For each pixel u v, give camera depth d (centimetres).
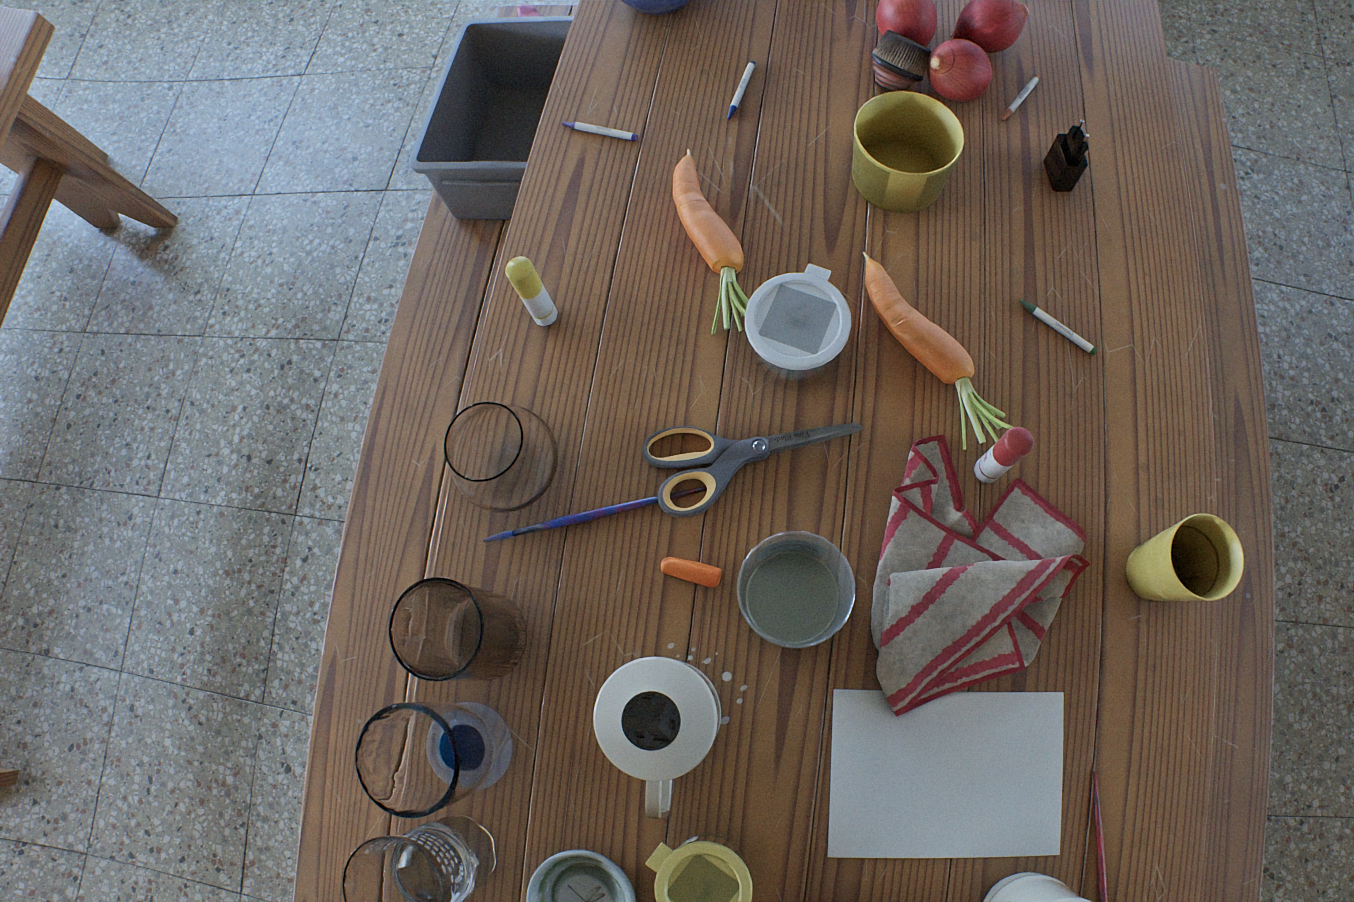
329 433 148.7
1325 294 154.4
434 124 96.4
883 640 63.5
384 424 101.4
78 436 149.8
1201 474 69.1
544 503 69.0
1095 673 65.3
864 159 69.2
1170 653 65.6
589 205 75.6
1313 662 136.8
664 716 52.8
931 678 64.2
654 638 66.4
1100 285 73.4
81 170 137.7
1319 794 131.3
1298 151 163.0
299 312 154.9
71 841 130.7
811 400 70.8
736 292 71.4
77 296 157.8
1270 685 92.7
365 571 97.1
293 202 161.4
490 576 67.6
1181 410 70.5
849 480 69.2
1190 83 113.8
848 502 68.8
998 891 58.6
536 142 77.5
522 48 104.4
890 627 63.0
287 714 136.6
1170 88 79.2
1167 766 63.4
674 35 80.6
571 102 78.6
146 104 170.3
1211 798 89.8
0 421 150.9
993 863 62.0
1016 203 75.3
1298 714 134.7
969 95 74.8
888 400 70.8
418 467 100.0
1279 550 141.8
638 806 63.4
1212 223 107.5
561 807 63.4
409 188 161.1
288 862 130.5
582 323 72.7
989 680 65.4
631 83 79.1
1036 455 69.6
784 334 65.1
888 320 69.6
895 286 73.2
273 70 171.3
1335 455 146.0
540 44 103.5
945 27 80.8
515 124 111.4
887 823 62.8
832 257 73.9
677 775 53.6
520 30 100.5
